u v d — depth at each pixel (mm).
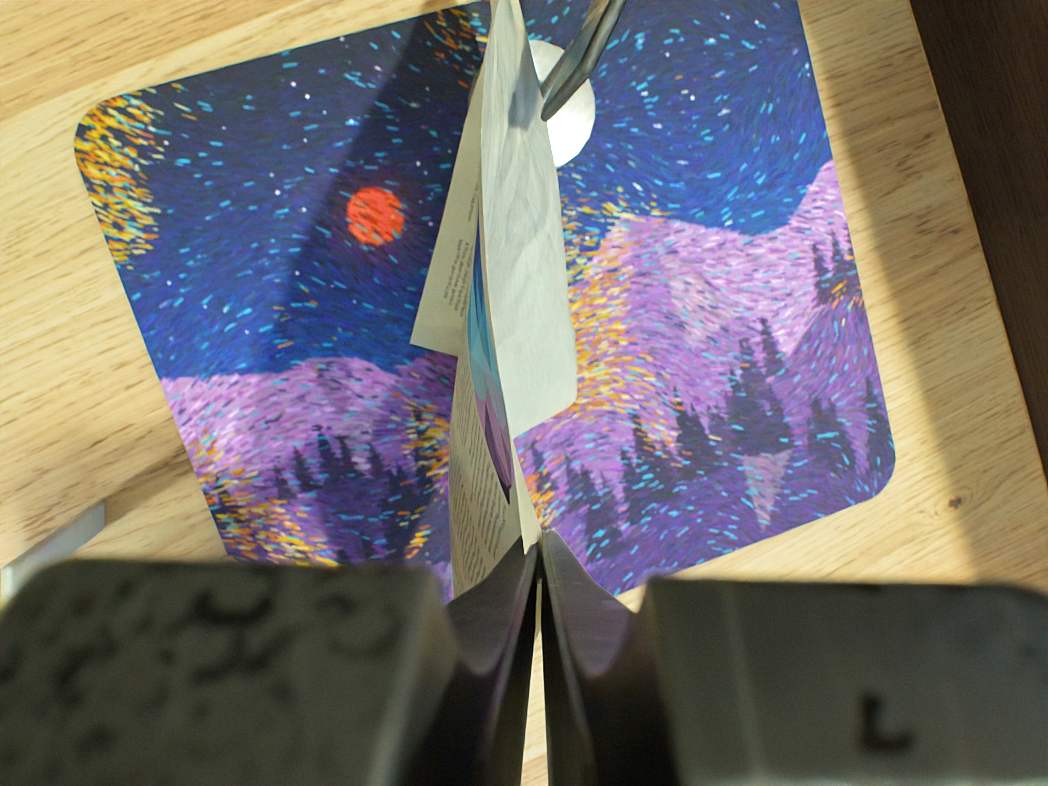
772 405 415
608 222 385
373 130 359
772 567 433
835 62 400
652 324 396
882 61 404
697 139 388
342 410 374
